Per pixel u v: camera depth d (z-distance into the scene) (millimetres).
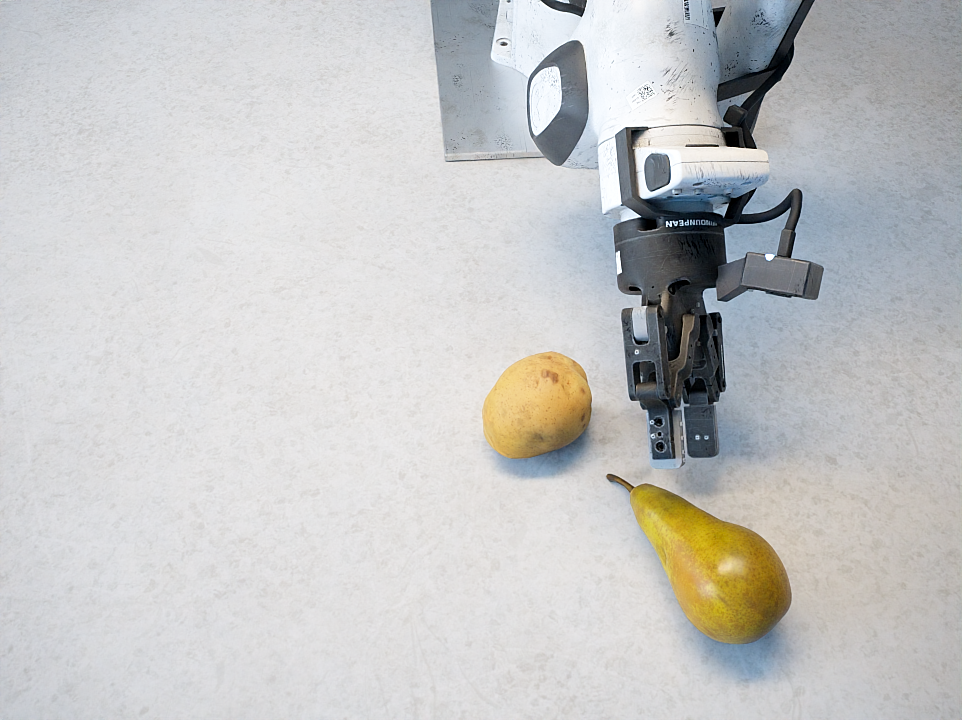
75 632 652
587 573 683
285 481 725
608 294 841
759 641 654
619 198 646
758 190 923
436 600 670
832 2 1119
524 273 855
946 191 927
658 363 605
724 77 729
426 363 794
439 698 629
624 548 695
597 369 792
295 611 663
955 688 636
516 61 1010
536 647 650
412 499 717
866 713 625
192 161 938
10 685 629
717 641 654
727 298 651
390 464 735
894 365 798
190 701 625
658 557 691
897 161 952
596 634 656
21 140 955
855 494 724
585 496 721
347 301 833
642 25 634
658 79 634
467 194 915
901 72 1040
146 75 1020
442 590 674
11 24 1074
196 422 756
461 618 662
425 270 856
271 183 921
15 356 793
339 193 913
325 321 819
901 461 742
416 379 784
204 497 716
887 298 843
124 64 1031
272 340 806
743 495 723
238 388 776
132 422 755
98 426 752
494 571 683
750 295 843
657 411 624
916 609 669
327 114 983
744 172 590
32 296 832
